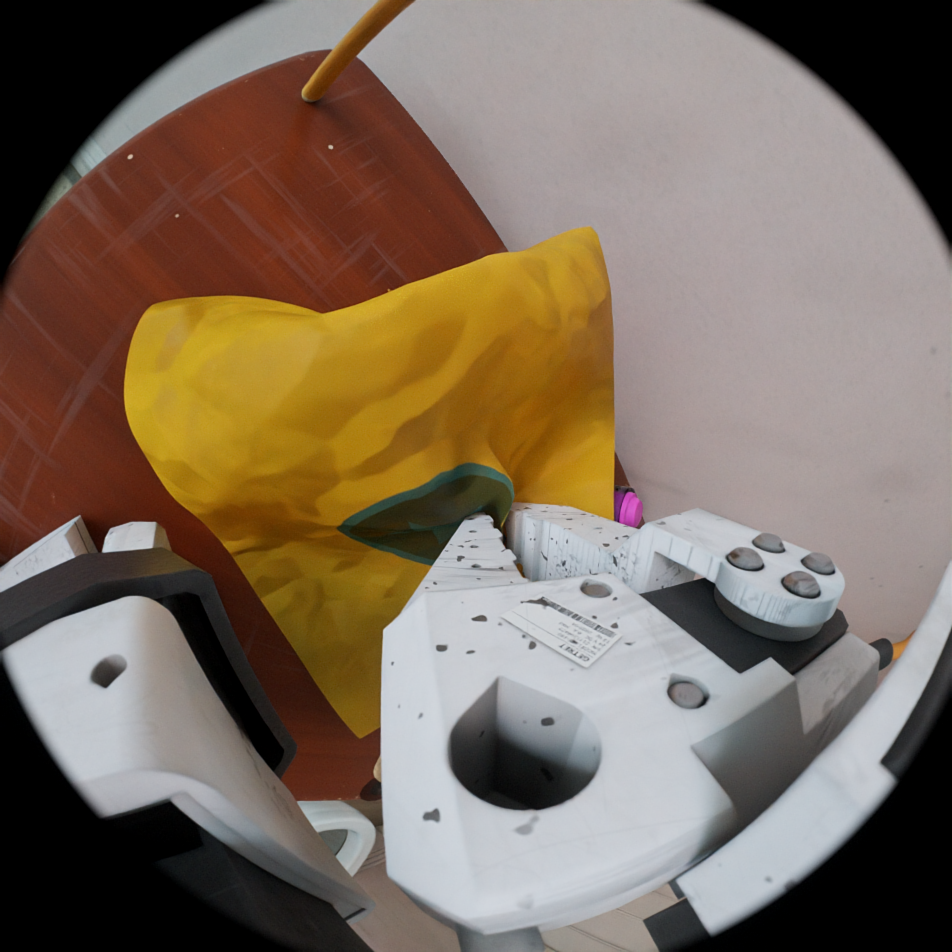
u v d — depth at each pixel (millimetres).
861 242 85
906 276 75
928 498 145
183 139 57
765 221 116
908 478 154
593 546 74
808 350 158
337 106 94
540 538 95
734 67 57
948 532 138
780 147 78
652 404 286
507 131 143
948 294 57
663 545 55
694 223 143
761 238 126
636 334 235
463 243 163
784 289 140
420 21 84
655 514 444
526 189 175
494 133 147
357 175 114
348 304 126
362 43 58
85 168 199
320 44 99
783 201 101
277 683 120
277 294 105
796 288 134
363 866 815
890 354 113
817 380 168
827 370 157
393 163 123
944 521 138
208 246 81
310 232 107
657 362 245
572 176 155
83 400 61
